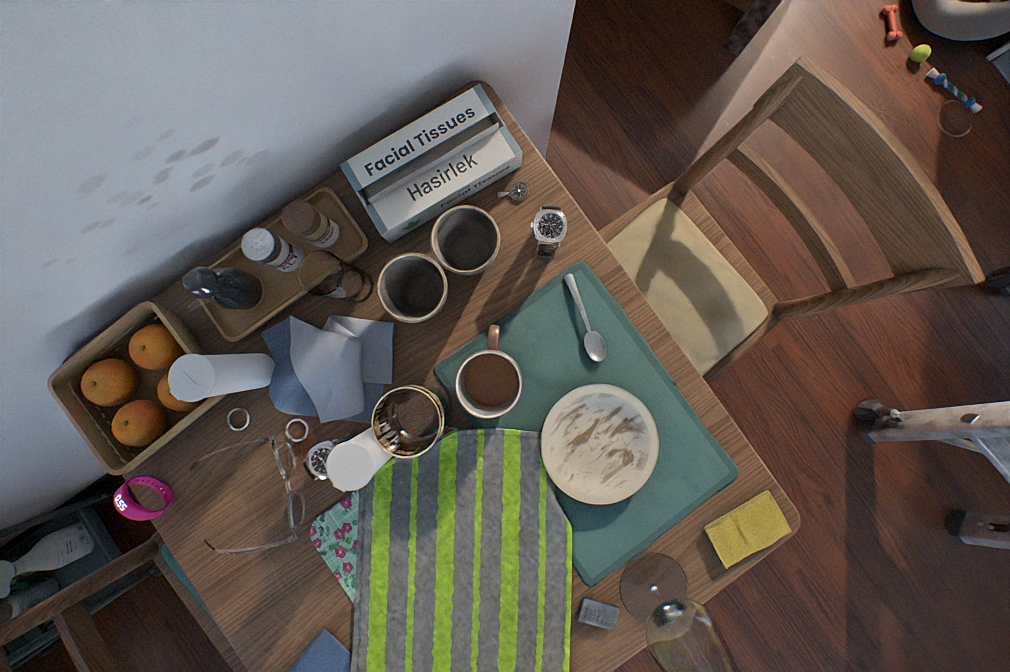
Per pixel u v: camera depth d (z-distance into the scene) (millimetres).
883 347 1334
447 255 596
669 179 1365
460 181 590
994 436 991
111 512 1292
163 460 609
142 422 566
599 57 1391
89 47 320
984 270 1351
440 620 591
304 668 581
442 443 597
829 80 581
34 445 816
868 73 1391
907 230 622
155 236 538
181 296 624
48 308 529
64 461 974
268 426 613
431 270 585
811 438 1315
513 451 604
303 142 557
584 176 1365
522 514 600
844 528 1297
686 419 614
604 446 602
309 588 598
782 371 1328
